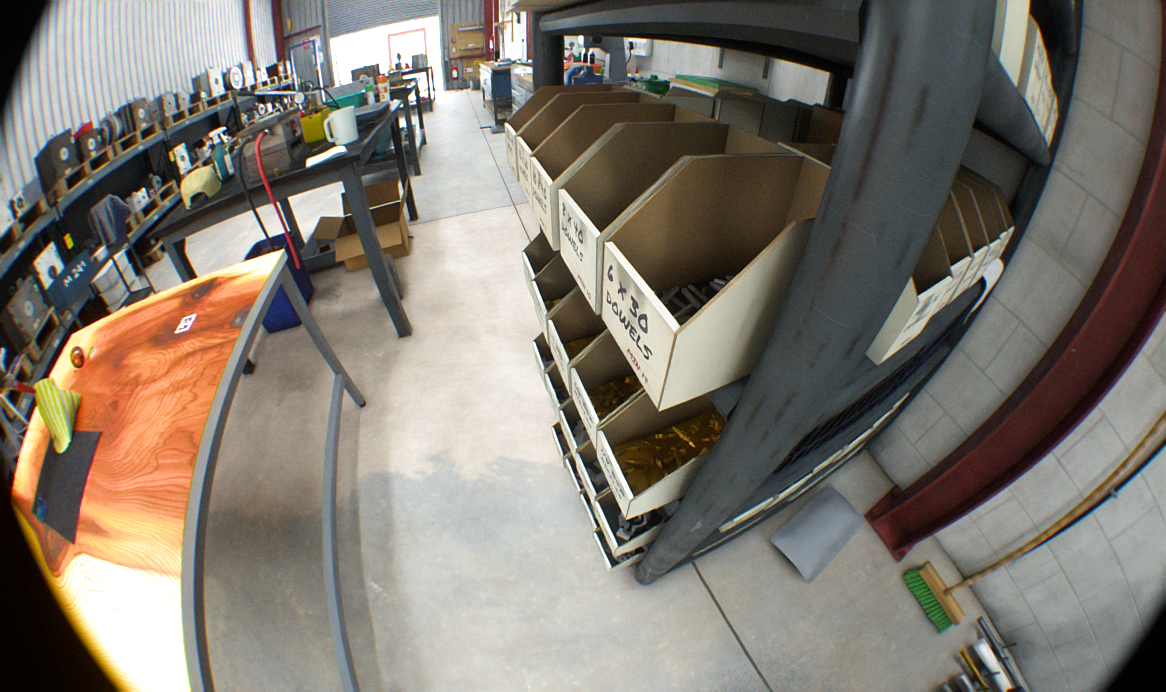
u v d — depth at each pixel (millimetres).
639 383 607
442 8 7009
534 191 481
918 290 338
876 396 508
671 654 656
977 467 615
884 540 839
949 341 743
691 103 590
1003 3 95
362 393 1271
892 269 143
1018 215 492
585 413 550
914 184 118
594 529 880
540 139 572
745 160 302
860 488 1025
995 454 563
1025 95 158
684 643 681
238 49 3726
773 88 1228
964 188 395
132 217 1475
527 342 1569
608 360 598
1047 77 174
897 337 283
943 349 730
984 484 582
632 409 484
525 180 546
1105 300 272
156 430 295
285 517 788
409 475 1037
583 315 684
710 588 813
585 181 387
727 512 353
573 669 617
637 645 681
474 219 2438
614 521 692
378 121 1418
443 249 2128
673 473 395
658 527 584
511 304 1759
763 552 890
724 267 379
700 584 825
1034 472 478
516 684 562
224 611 396
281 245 1549
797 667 571
